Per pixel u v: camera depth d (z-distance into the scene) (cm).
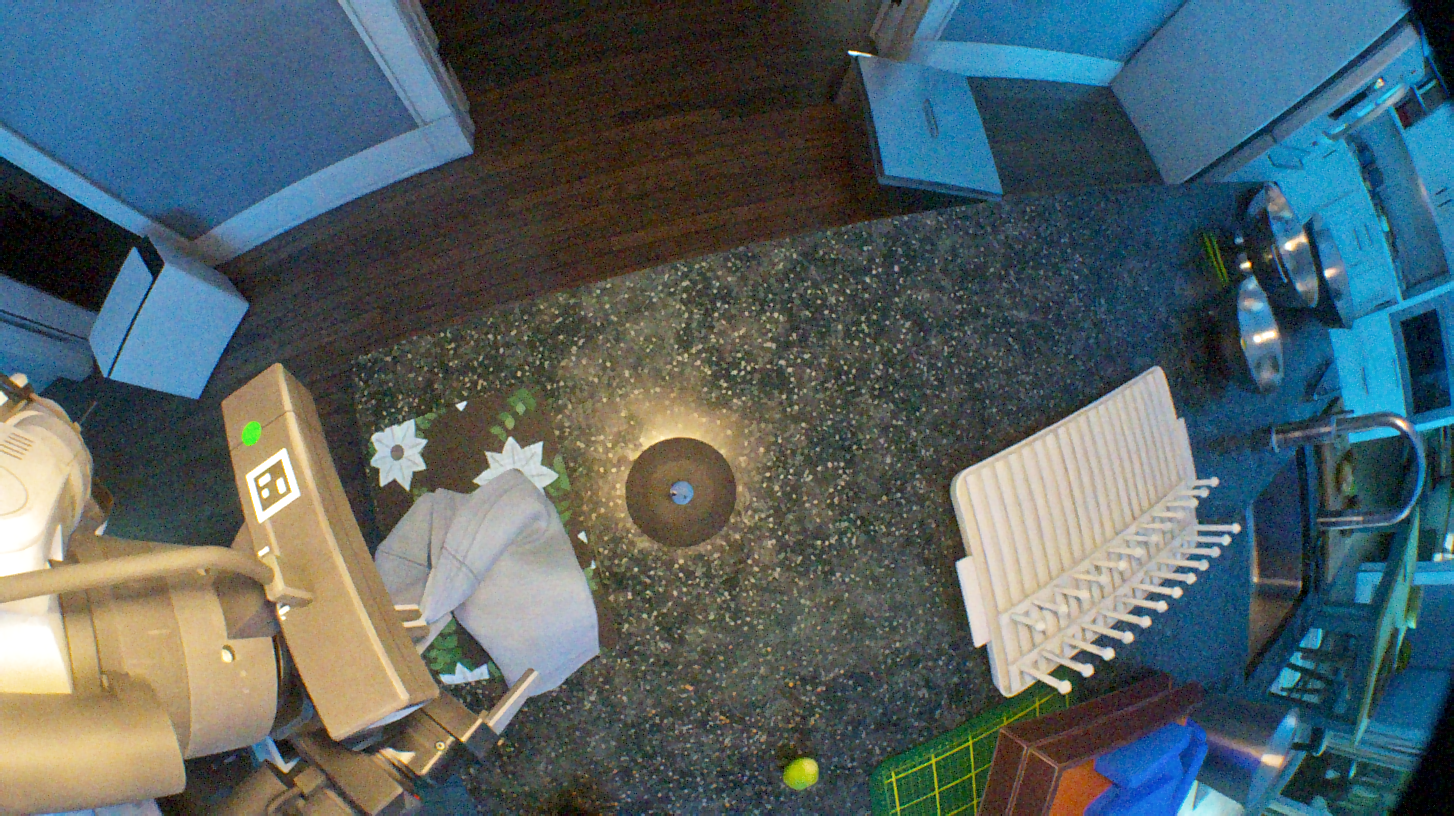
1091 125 162.2
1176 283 52.2
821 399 49.3
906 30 141.7
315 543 12.3
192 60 71.7
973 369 49.8
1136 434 45.5
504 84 160.3
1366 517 24.2
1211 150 123.0
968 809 41.0
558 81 160.1
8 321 89.8
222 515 135.2
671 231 149.9
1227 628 43.1
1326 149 100.2
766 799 42.5
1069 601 42.6
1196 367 50.0
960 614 45.6
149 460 137.8
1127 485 44.7
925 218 52.7
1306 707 68.9
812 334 50.4
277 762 43.7
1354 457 40.9
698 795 42.7
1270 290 46.8
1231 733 30.5
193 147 96.8
